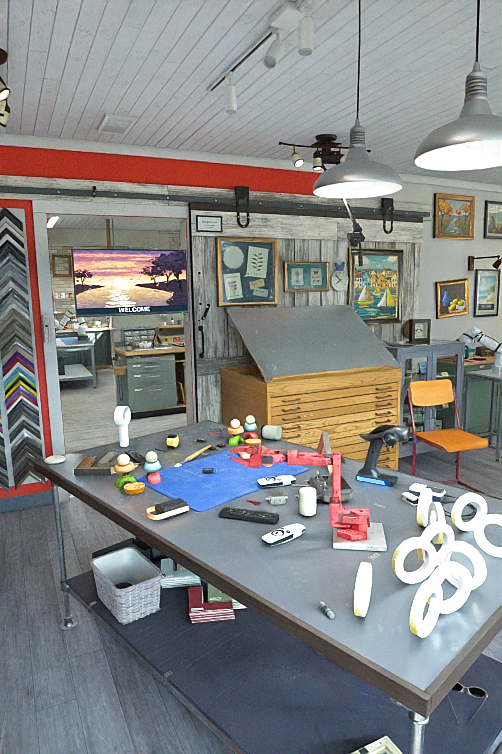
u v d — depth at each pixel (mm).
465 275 5519
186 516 1714
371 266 4868
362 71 2592
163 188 3952
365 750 1437
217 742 1790
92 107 3013
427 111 3196
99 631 2417
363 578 1126
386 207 4867
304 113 3213
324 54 2389
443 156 1444
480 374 4767
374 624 1131
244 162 4217
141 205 3901
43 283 3678
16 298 3604
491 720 1545
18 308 3613
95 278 3657
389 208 4920
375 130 3579
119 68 2491
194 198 4048
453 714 1575
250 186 4289
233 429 2487
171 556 1511
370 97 2947
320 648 1097
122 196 3806
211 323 4262
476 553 1218
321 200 4579
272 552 1464
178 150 3966
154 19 2046
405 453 4348
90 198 3730
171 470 2155
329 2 1943
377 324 4972
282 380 3547
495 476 4300
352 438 3898
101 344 11002
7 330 3608
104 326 11533
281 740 1503
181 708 1947
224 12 2005
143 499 1863
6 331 3605
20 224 3555
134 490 1901
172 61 2435
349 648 1057
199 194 4083
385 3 1950
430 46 2316
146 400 6540
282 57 2421
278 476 1990
